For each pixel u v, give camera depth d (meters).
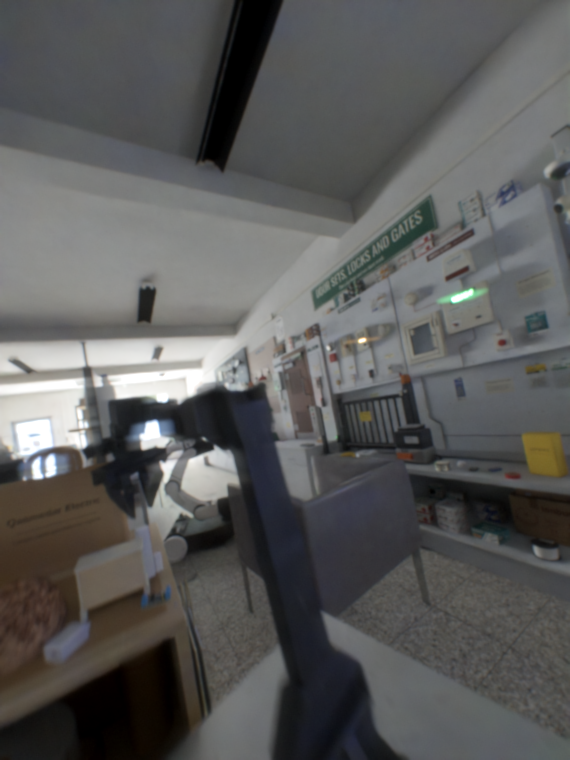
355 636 0.478
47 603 0.414
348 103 1.719
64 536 0.659
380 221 2.357
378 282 2.299
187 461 2.492
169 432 0.282
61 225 2.261
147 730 0.669
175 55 1.353
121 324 4.459
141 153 1.740
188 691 0.415
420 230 2.072
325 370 3.011
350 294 2.592
